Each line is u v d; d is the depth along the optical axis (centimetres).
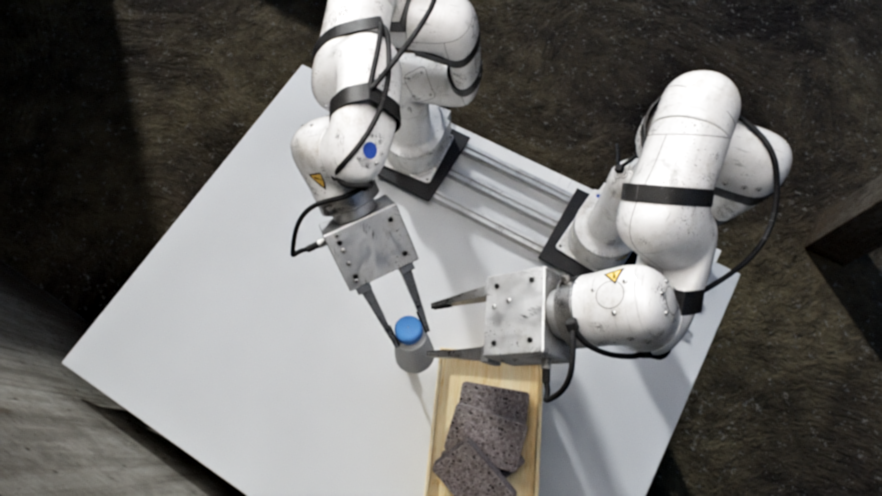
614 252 98.7
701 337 102.6
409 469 97.0
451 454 76.9
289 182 118.8
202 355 106.2
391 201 66.5
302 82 128.1
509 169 115.0
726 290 105.5
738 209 68.2
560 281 57.3
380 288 109.2
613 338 52.4
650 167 53.5
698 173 51.8
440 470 77.4
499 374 89.6
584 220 101.0
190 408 102.7
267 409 101.9
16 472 67.4
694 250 53.7
